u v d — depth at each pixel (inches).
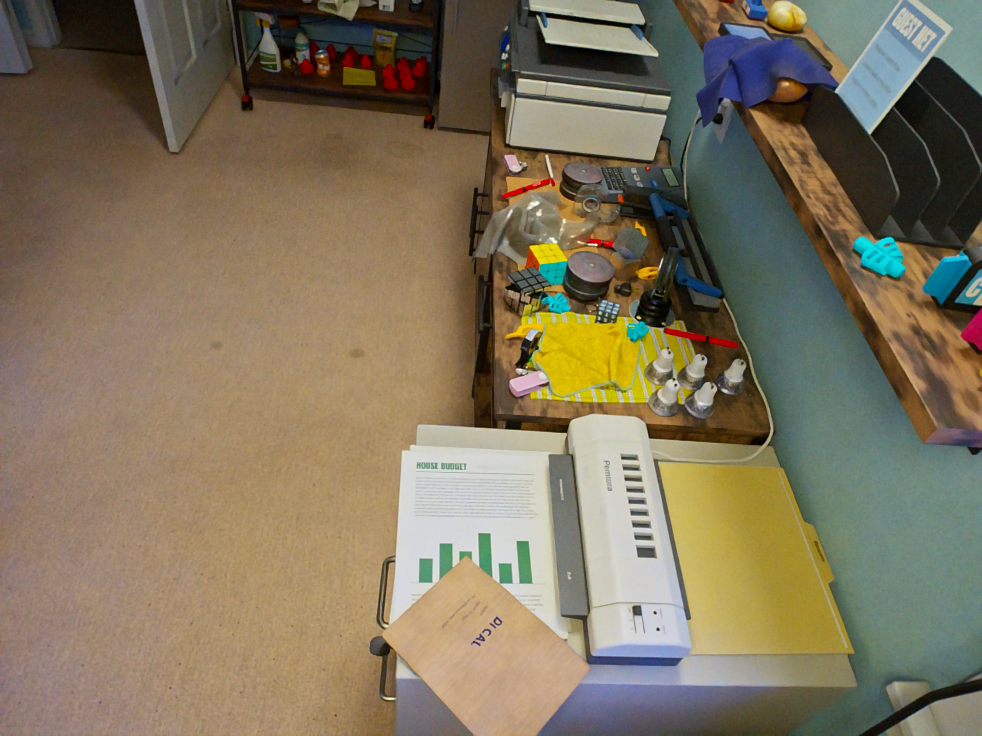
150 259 90.53
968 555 27.85
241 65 116.23
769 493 40.39
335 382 79.66
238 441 72.24
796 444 41.97
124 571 60.91
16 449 68.05
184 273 89.44
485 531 36.08
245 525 65.62
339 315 87.57
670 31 72.50
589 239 54.12
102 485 66.56
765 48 32.41
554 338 45.74
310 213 102.11
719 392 44.82
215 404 75.23
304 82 119.80
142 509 65.36
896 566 32.16
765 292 47.42
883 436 33.85
